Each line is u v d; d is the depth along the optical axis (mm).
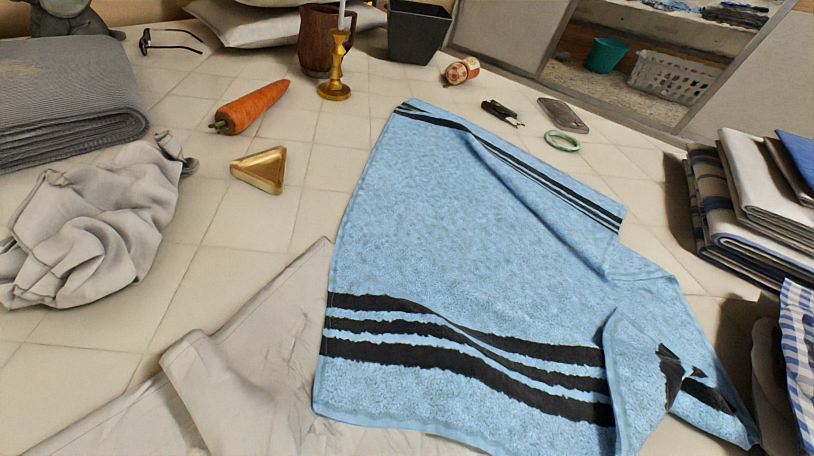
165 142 409
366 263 388
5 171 443
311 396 273
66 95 481
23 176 448
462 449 254
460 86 881
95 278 286
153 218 366
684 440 283
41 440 240
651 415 273
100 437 242
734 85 1560
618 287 401
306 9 730
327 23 734
